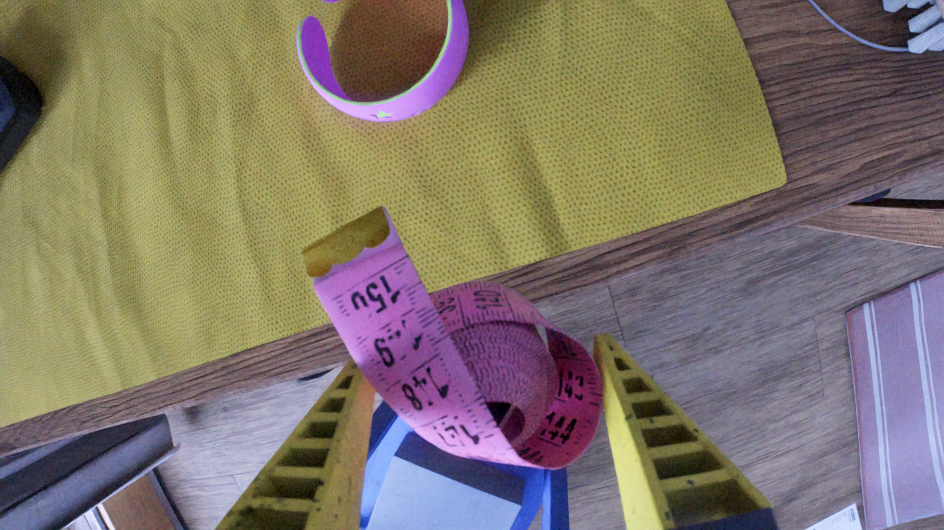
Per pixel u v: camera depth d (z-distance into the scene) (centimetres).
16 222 25.1
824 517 108.3
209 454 126.1
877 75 18.5
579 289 21.7
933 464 102.2
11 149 23.2
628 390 11.5
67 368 26.1
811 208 20.0
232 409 122.6
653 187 20.7
